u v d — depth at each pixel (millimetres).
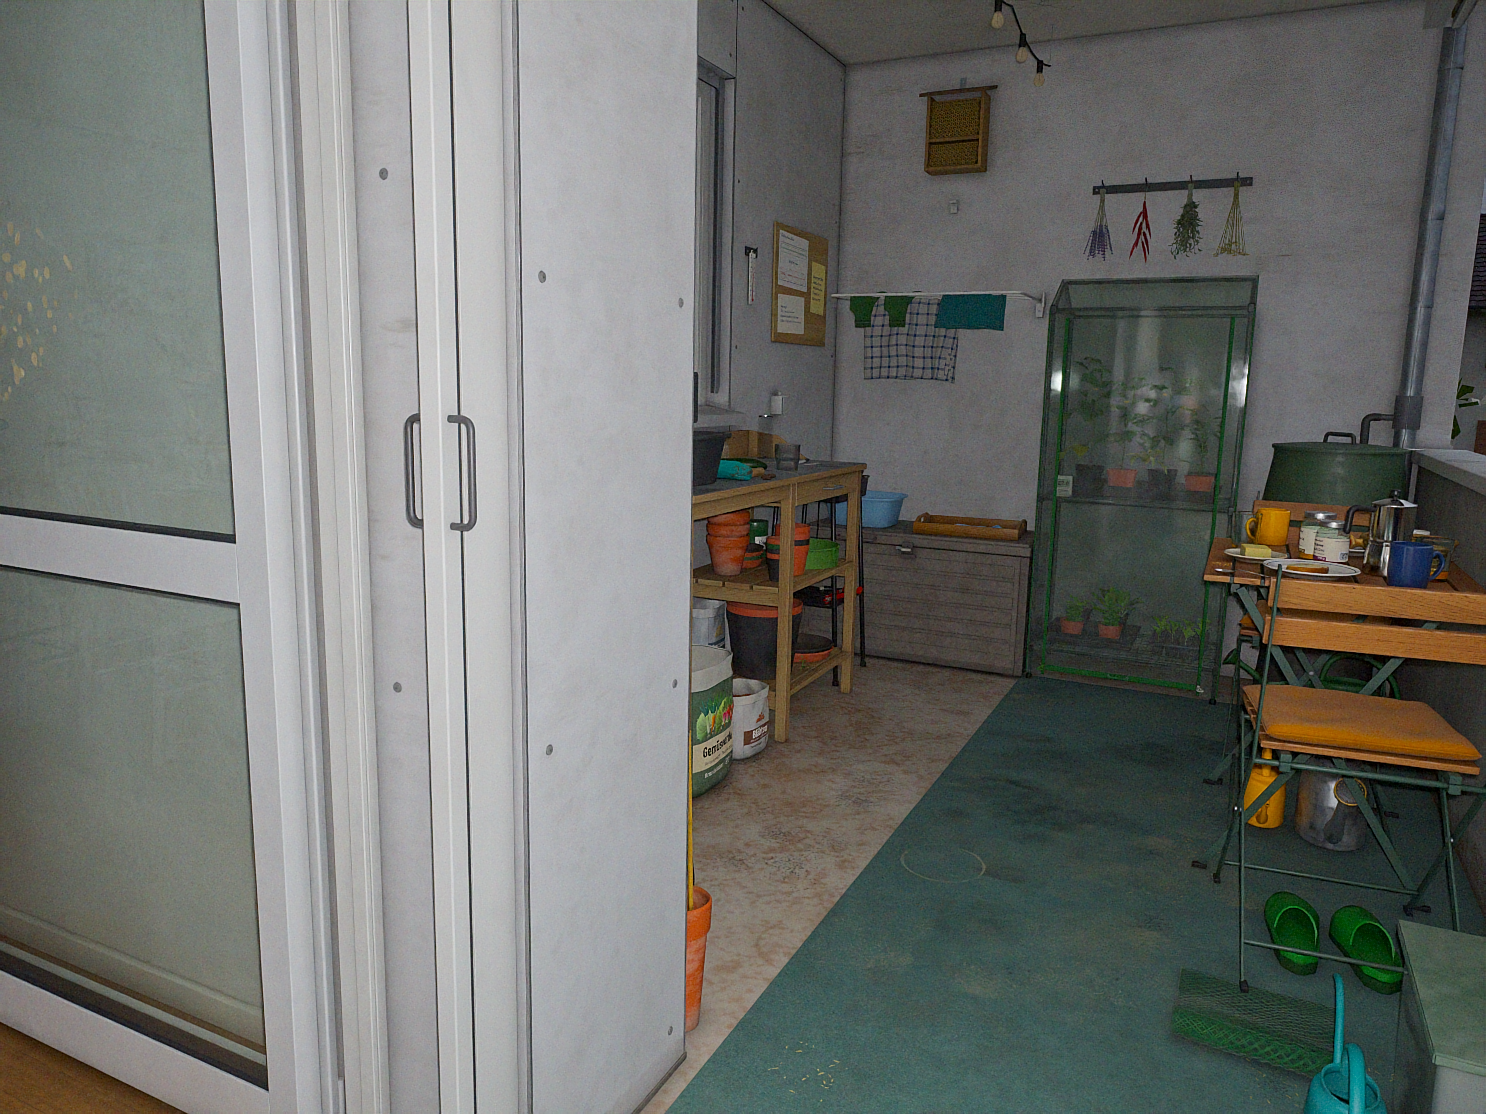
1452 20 3494
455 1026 1250
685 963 1739
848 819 2749
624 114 1354
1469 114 3608
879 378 4514
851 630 3813
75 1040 1709
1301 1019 1908
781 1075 1725
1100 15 3867
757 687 3298
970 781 3018
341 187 1263
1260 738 2046
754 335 3971
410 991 1438
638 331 1432
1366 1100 1569
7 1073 1697
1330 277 3856
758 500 2988
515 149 1172
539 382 1244
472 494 1140
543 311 1239
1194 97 3972
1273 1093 1707
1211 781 3029
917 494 4671
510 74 1162
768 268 4029
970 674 4144
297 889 1438
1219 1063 1780
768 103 3900
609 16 1305
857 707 3694
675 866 1676
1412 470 3825
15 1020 1786
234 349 1319
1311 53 3787
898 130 4486
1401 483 3524
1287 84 3833
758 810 2794
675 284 1510
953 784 2993
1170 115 4016
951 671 4181
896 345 4412
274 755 1392
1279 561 2461
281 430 1346
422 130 1087
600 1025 1508
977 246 4406
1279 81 3842
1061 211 4239
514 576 1257
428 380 1130
